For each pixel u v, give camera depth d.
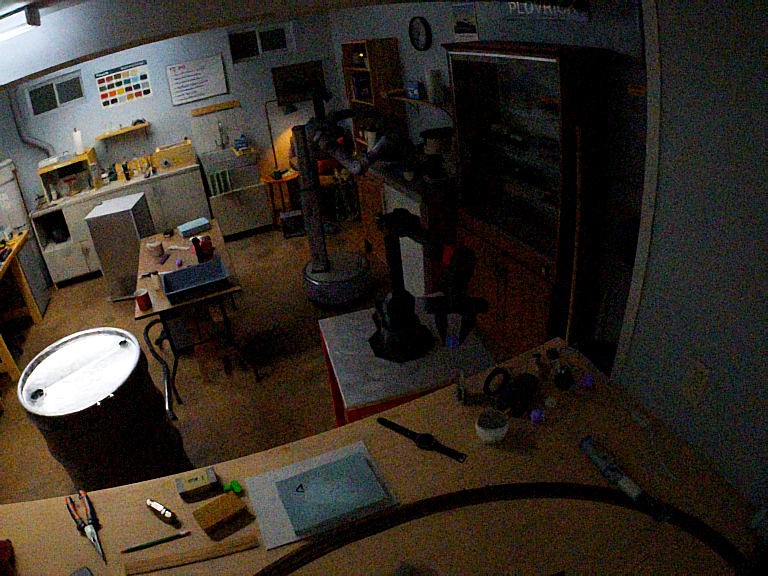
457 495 0.900
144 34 1.657
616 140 1.813
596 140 1.918
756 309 0.601
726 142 0.609
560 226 2.032
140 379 1.867
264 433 2.567
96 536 0.885
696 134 0.678
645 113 1.591
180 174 4.682
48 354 2.038
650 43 0.710
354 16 4.417
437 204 2.963
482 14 2.583
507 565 0.719
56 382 1.829
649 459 0.822
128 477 1.822
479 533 0.805
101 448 1.718
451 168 3.070
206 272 2.763
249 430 2.603
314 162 5.373
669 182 0.785
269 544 0.867
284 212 4.911
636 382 0.991
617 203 1.998
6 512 0.950
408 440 1.084
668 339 0.866
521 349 2.568
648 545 0.634
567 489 0.833
